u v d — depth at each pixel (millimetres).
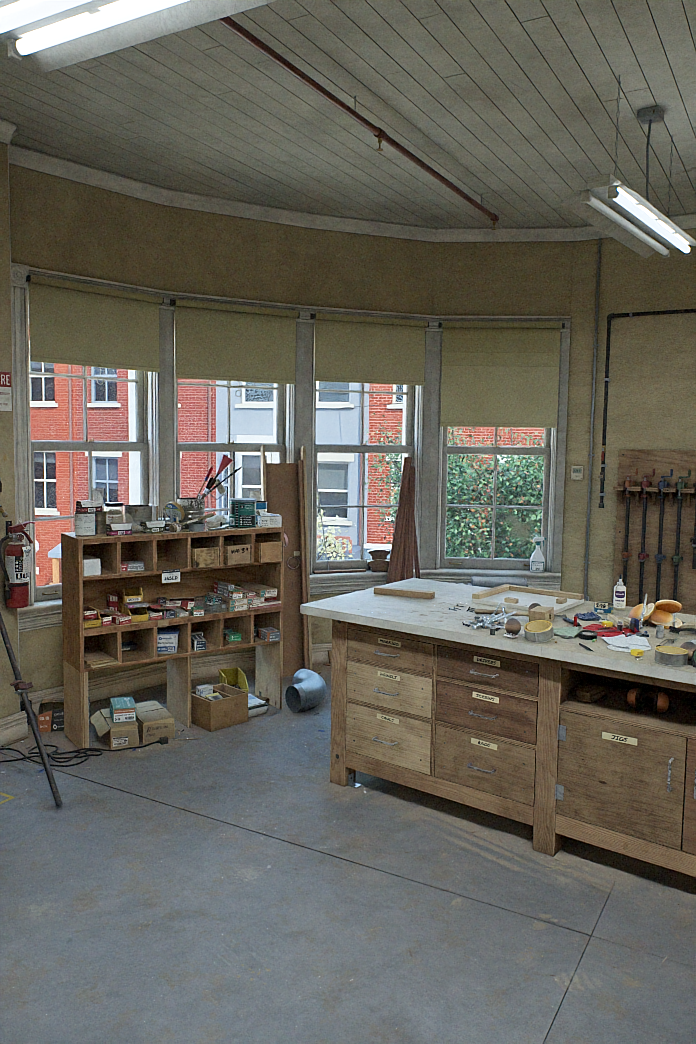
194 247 5269
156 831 3352
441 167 4622
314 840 3296
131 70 3459
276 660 4905
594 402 5920
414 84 3556
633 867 3121
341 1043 2187
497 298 5994
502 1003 2352
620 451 5834
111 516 4390
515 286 5976
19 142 4327
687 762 2861
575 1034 2233
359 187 5006
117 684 5113
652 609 3426
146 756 4141
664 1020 2293
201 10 1984
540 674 3175
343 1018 2282
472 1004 2346
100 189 4817
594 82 3511
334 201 5309
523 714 3231
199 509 4622
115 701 4381
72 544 4186
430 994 2386
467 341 6002
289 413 5725
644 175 4711
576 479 6002
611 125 3978
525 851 3232
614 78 3470
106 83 3591
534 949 2606
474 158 4468
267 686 5007
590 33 3093
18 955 2538
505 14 2963
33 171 4507
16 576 4188
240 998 2357
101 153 4476
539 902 2874
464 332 6000
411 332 5950
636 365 5757
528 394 5996
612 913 2813
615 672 2996
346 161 4545
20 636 4639
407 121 3967
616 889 2965
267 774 3940
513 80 3501
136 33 2096
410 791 3771
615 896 2919
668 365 5652
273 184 4972
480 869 3090
